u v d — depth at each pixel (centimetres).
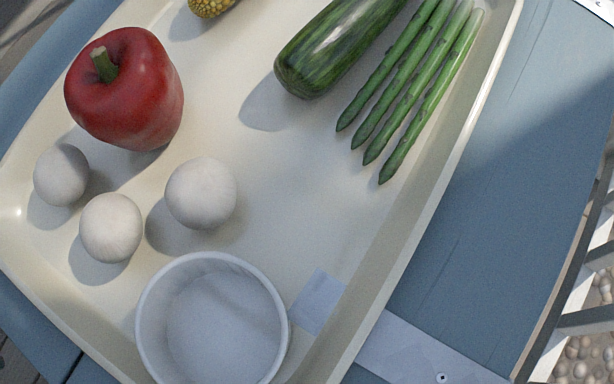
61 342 28.4
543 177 30.8
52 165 28.1
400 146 30.6
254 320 27.7
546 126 32.2
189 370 26.7
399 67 32.9
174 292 27.7
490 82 30.3
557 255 28.8
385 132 30.9
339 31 30.1
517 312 27.7
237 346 27.1
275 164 31.9
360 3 30.9
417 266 29.2
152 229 30.8
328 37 29.7
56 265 30.2
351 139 32.3
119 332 28.1
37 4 111.8
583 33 35.3
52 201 28.5
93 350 25.3
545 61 34.2
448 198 30.7
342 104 33.3
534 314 27.5
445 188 27.9
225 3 34.6
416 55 33.0
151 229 30.8
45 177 27.9
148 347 24.2
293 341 27.9
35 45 38.1
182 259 25.0
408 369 26.8
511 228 29.7
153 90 26.1
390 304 28.5
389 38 35.2
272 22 36.3
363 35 31.1
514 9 32.6
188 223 27.5
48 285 28.4
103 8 38.8
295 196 31.1
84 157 30.1
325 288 28.9
